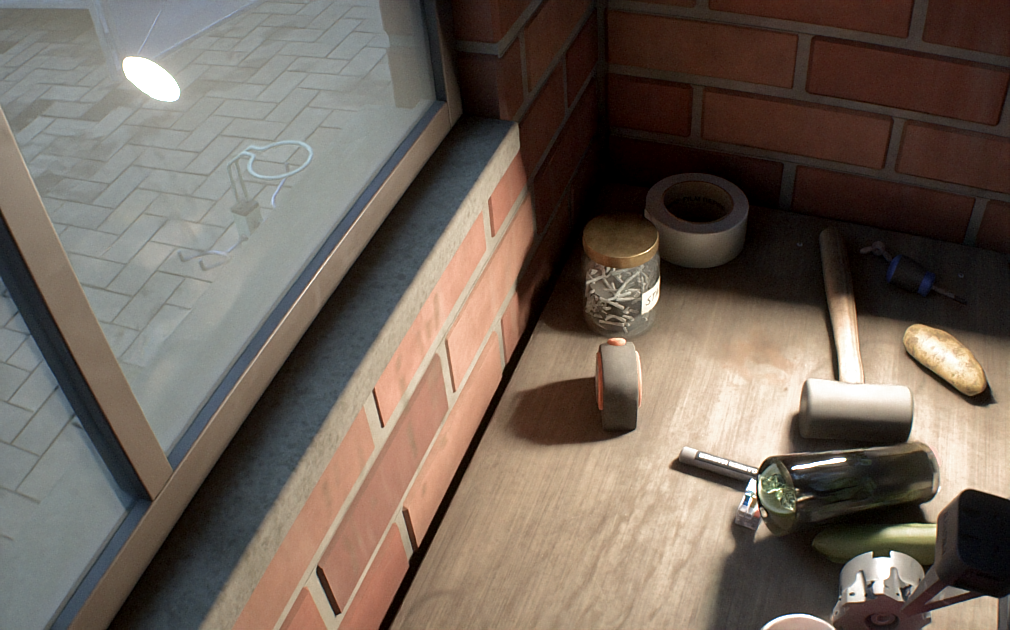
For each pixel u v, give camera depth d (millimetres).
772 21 955
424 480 790
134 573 492
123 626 477
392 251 690
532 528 801
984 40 871
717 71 1020
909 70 927
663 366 925
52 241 392
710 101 1048
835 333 902
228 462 557
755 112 1036
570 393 910
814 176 1065
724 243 1005
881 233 1047
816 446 837
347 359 613
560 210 1041
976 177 979
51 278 396
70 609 452
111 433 459
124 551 481
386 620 778
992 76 893
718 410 879
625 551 777
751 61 995
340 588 666
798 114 1016
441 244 696
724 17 973
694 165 1119
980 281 976
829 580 736
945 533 448
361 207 682
